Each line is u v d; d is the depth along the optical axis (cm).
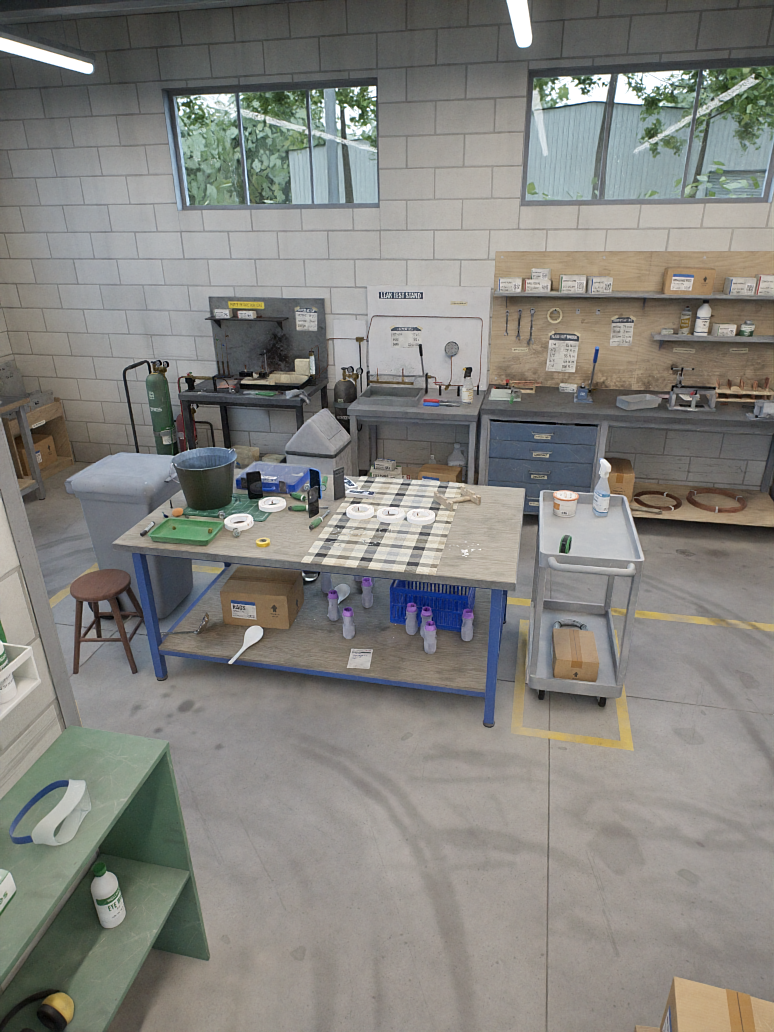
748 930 221.9
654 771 284.1
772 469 498.4
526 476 479.2
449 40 438.4
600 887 236.5
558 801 270.6
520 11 303.3
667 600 405.1
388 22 441.5
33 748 172.2
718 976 208.9
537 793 274.4
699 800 270.1
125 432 615.4
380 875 241.8
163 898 189.9
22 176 537.4
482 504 340.0
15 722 165.1
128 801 161.7
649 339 484.6
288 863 246.7
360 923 225.8
